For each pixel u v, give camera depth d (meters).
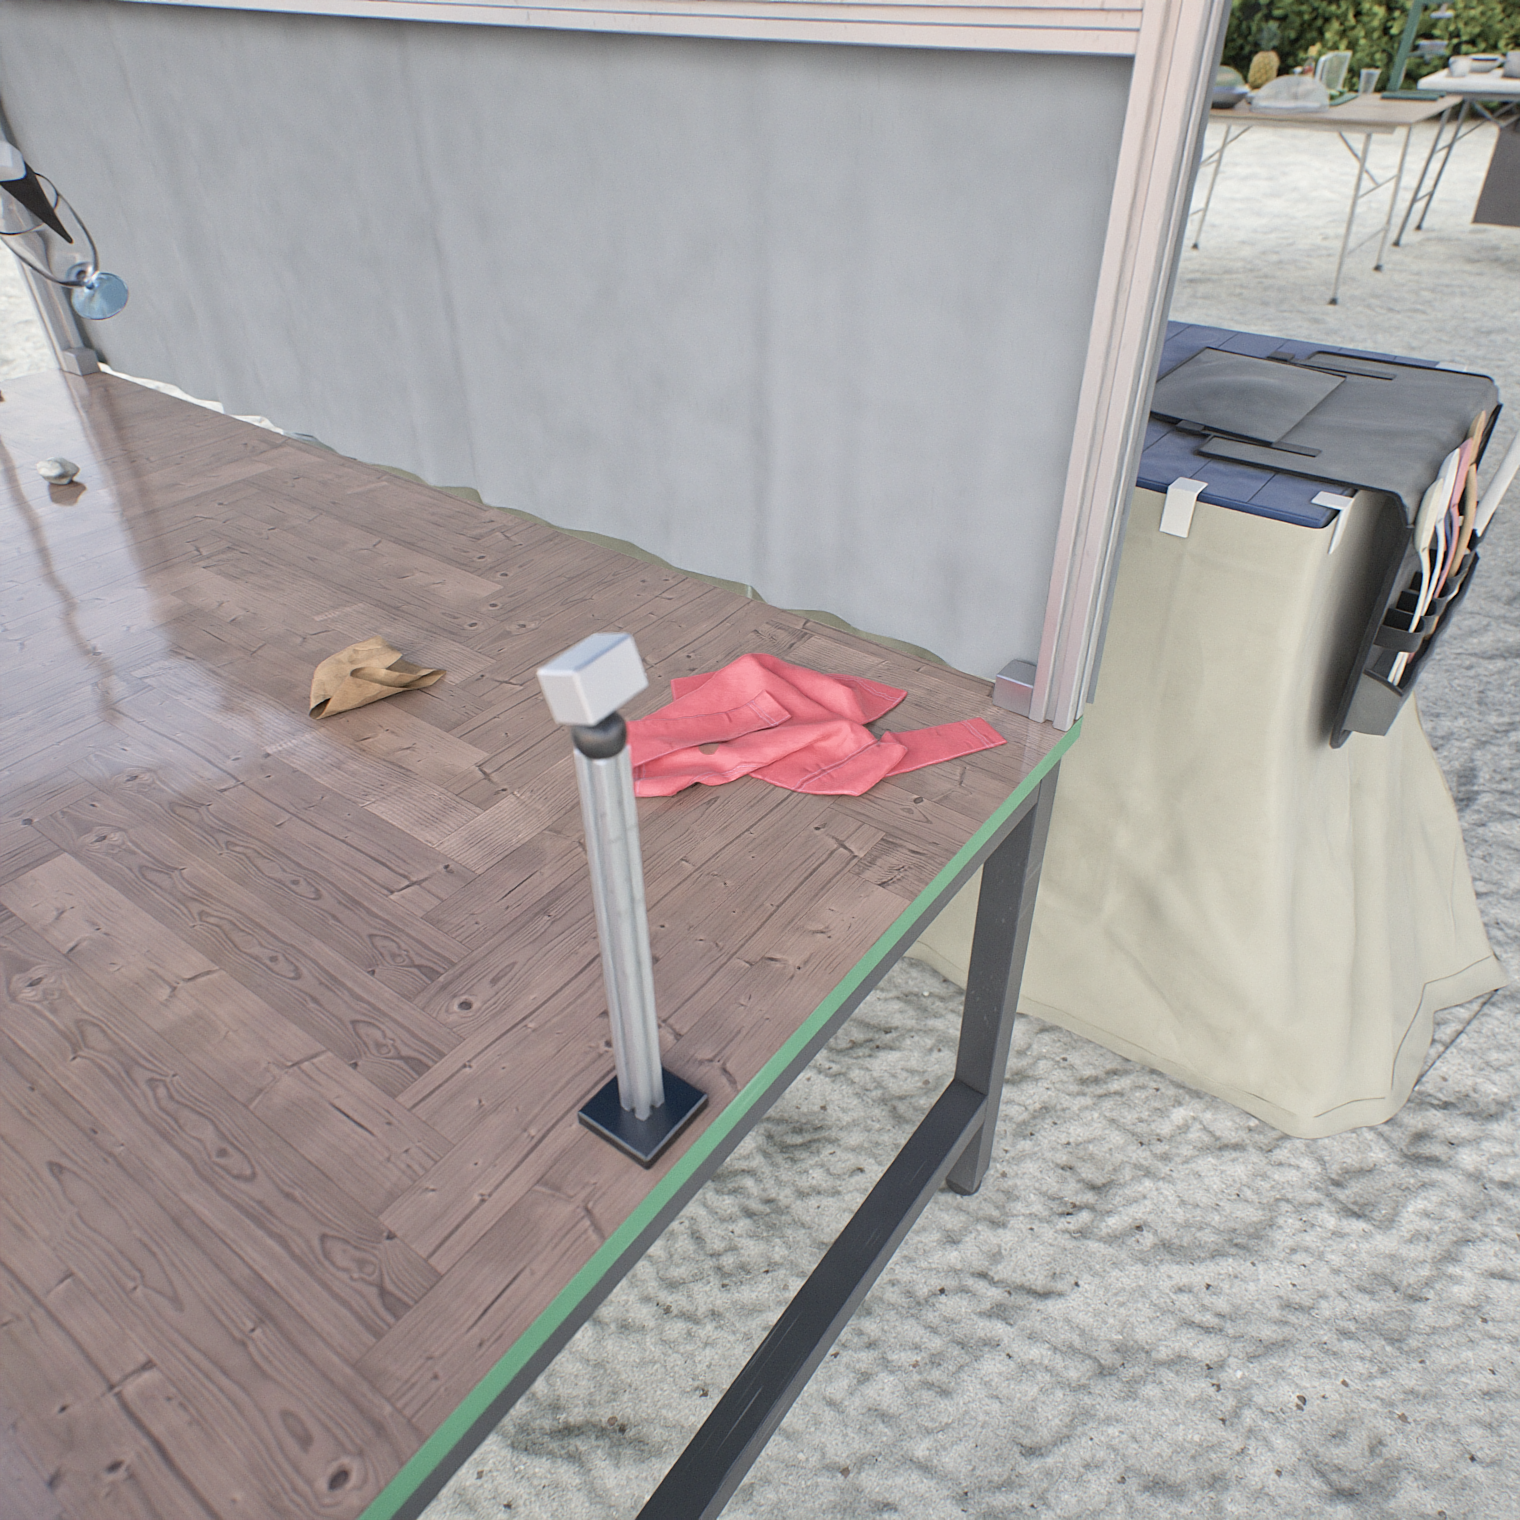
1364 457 1.313
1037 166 0.884
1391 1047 1.606
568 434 1.369
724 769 1.014
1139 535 1.307
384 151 1.319
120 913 0.879
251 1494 0.552
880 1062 1.692
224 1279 0.639
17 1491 0.556
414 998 0.805
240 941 0.853
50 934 0.861
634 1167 0.693
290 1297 0.630
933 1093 1.646
